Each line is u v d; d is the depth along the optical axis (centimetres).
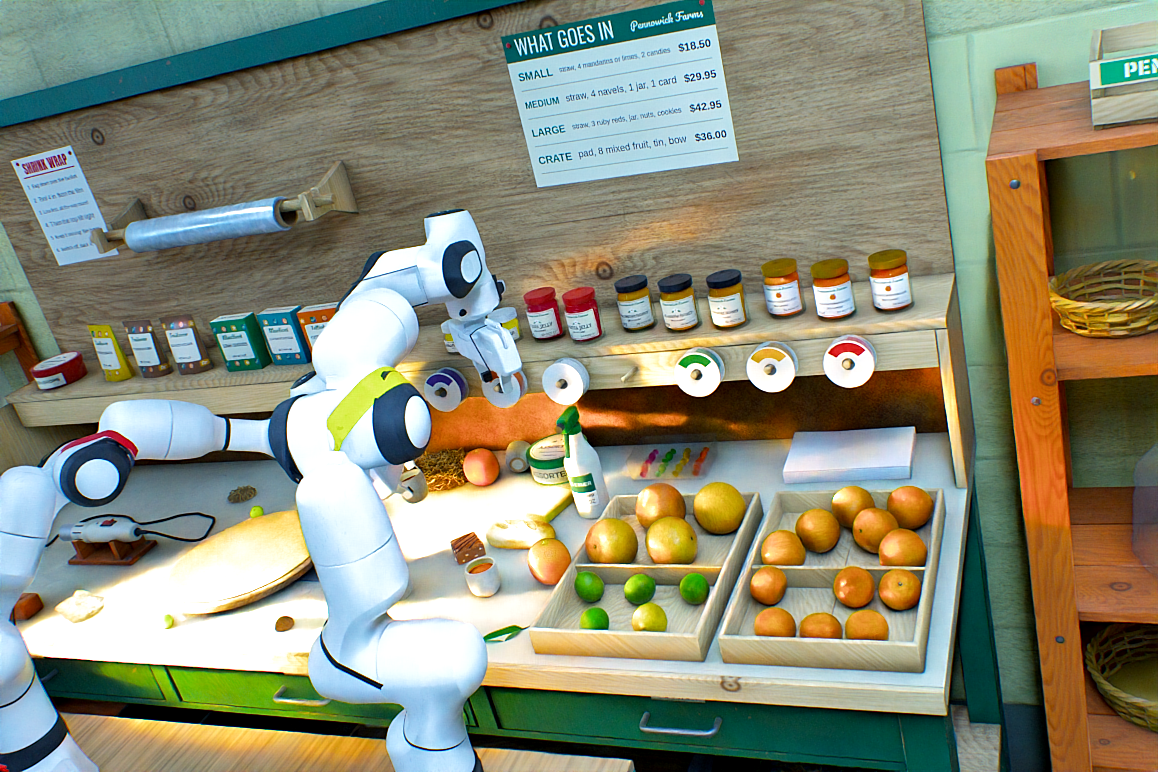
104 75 243.5
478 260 175.2
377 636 143.6
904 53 182.3
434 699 140.9
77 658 219.1
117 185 258.9
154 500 275.5
